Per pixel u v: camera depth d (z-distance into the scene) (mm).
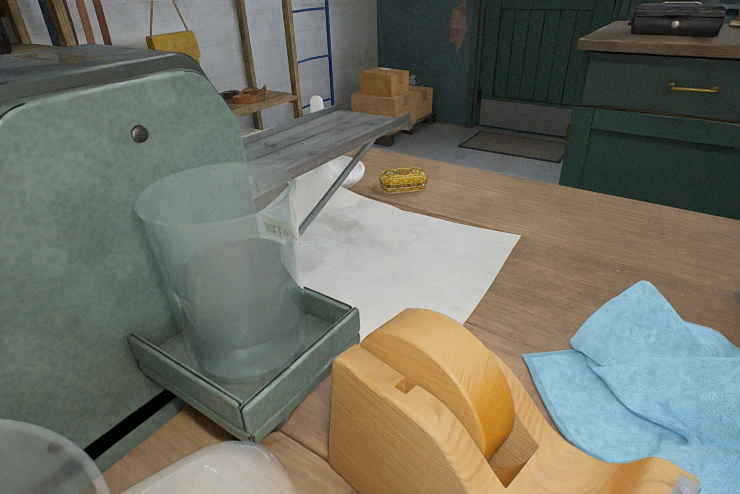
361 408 214
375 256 466
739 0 2621
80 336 238
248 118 3085
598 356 314
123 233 242
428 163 690
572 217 531
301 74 3373
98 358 249
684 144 1463
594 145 1613
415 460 198
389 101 3374
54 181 208
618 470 184
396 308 395
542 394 310
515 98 3567
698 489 162
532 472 191
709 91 1337
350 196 576
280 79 3222
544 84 3405
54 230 214
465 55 3628
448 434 183
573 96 3330
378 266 451
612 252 465
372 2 3810
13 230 201
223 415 228
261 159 388
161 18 2437
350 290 418
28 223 205
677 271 433
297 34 3238
